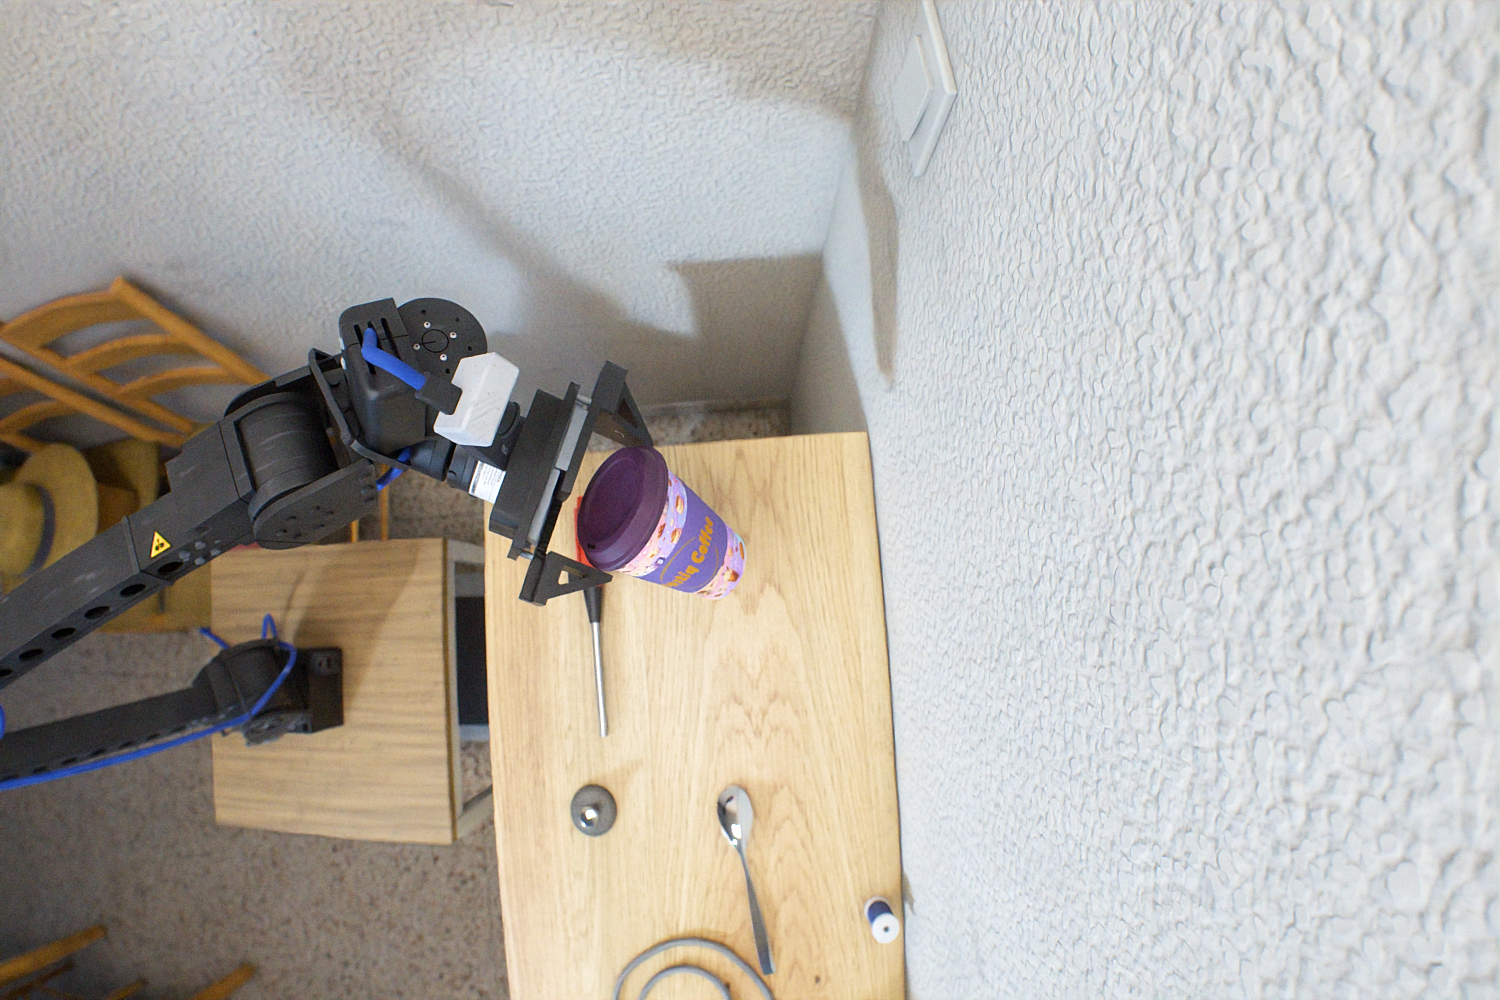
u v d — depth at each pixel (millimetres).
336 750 701
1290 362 132
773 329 1097
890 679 615
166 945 1342
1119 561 221
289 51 422
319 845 1391
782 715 605
